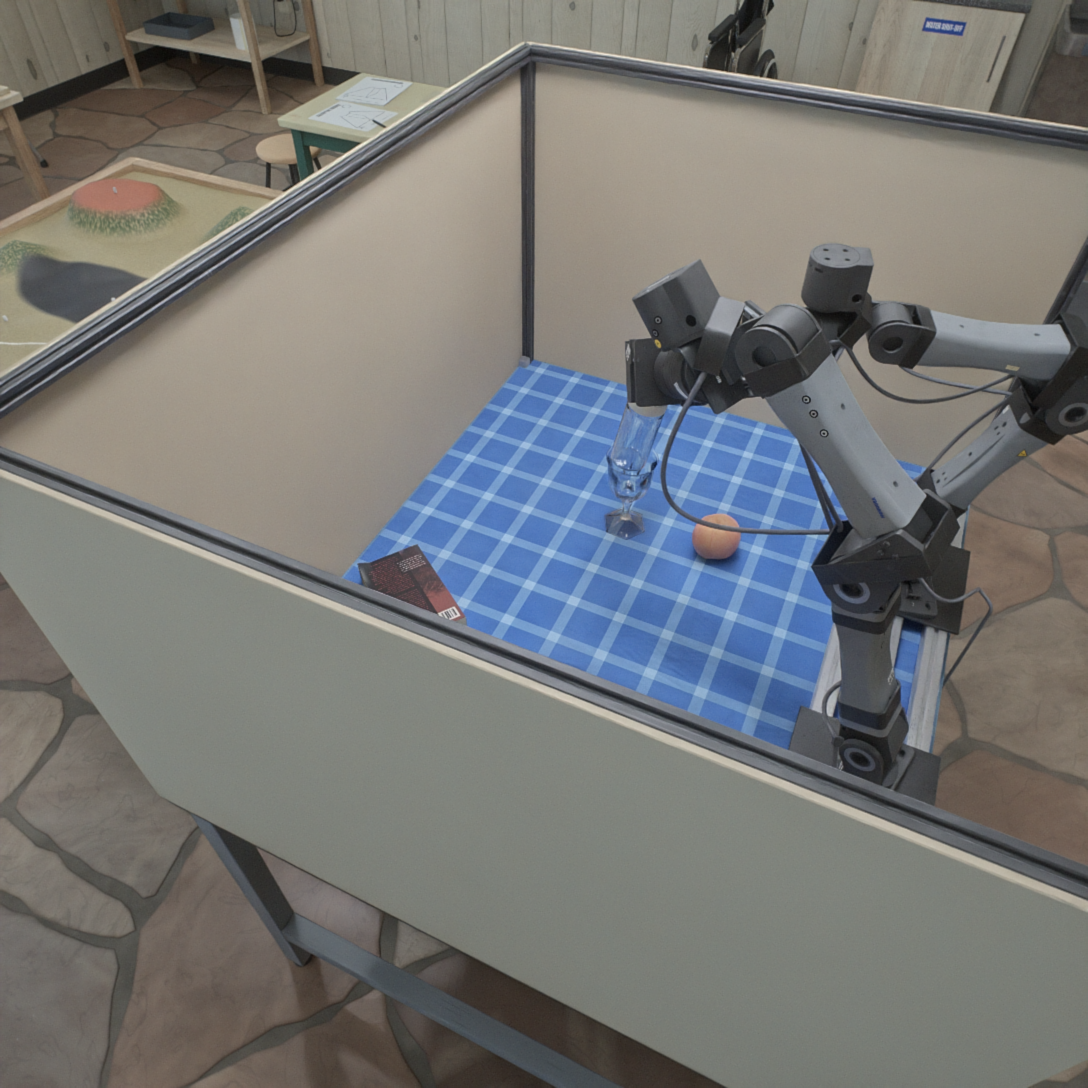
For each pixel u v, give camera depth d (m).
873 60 3.542
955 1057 0.585
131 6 5.014
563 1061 1.331
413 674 0.548
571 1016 1.572
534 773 0.570
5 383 0.704
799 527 1.449
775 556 1.401
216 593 0.595
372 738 0.651
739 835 0.506
